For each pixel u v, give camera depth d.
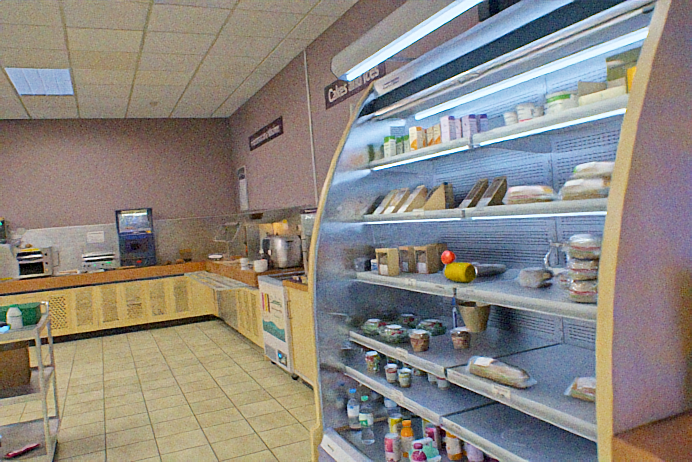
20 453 3.143
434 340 2.488
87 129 7.802
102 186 7.874
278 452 3.274
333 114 4.930
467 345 2.292
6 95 6.212
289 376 4.842
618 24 1.604
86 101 6.798
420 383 2.437
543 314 2.349
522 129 1.839
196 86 6.520
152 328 7.695
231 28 4.676
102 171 7.876
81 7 3.985
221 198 8.546
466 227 2.791
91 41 4.702
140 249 7.965
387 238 2.912
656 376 1.187
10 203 7.417
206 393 4.540
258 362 5.409
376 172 2.890
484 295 1.897
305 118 5.574
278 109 6.337
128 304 7.434
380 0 3.994
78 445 3.625
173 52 5.187
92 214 7.819
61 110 7.174
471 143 2.110
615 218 1.160
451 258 2.197
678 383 1.215
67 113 7.377
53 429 3.525
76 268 7.729
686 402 1.225
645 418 1.172
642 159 1.175
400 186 2.946
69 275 7.114
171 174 8.253
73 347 6.849
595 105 1.565
